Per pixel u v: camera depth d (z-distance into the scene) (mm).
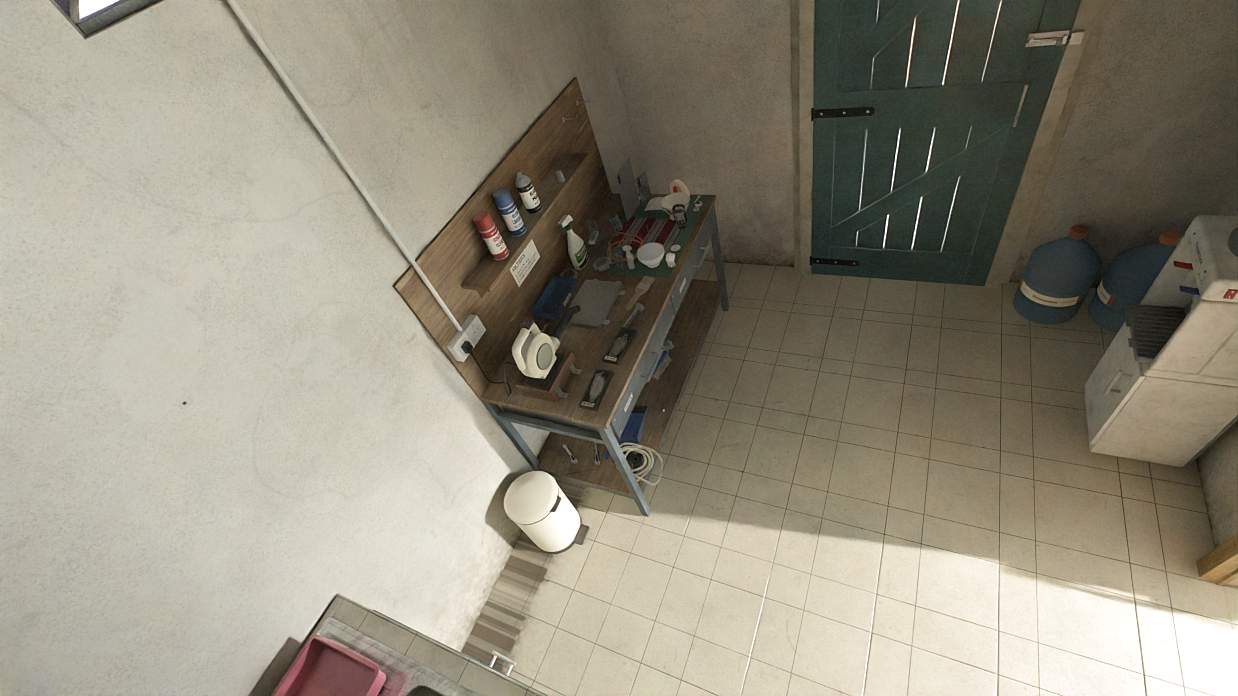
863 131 2647
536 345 2083
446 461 2214
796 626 2208
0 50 992
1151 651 1884
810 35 2403
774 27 2490
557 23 2438
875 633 2125
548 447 2819
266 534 1579
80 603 1216
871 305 3165
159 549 1339
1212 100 2104
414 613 2178
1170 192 2396
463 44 1968
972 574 2168
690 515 2626
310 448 1663
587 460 2707
